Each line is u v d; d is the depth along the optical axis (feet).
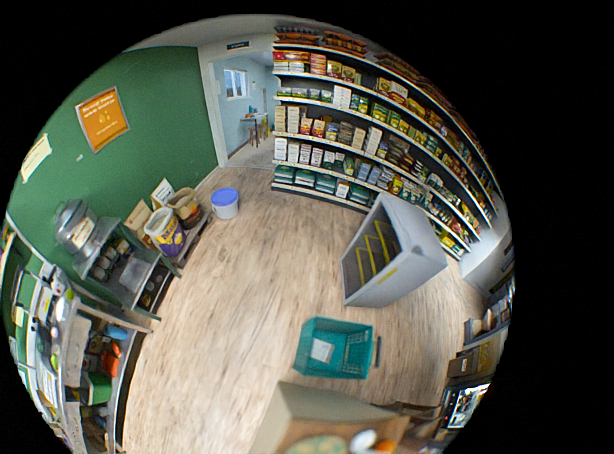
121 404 2.730
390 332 3.615
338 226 5.554
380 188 4.426
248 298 4.451
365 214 5.801
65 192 1.447
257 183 7.019
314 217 5.793
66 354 1.097
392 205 2.212
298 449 0.849
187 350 3.812
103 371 2.622
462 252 3.711
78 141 1.018
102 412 1.867
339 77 1.602
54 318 1.221
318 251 5.058
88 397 1.565
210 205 6.410
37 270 1.040
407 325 3.602
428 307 3.715
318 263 4.851
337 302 4.237
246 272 4.828
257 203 6.274
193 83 2.996
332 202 6.057
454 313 3.235
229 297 4.488
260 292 4.516
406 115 1.864
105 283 3.334
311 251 5.068
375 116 2.343
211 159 7.158
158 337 3.968
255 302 4.388
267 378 3.438
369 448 0.662
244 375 3.496
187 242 4.986
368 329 2.672
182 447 2.295
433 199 3.573
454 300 3.511
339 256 4.936
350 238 5.274
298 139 5.364
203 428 2.731
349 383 3.137
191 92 3.329
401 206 2.188
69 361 1.131
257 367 3.584
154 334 4.006
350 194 5.423
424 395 2.144
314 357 3.421
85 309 1.779
